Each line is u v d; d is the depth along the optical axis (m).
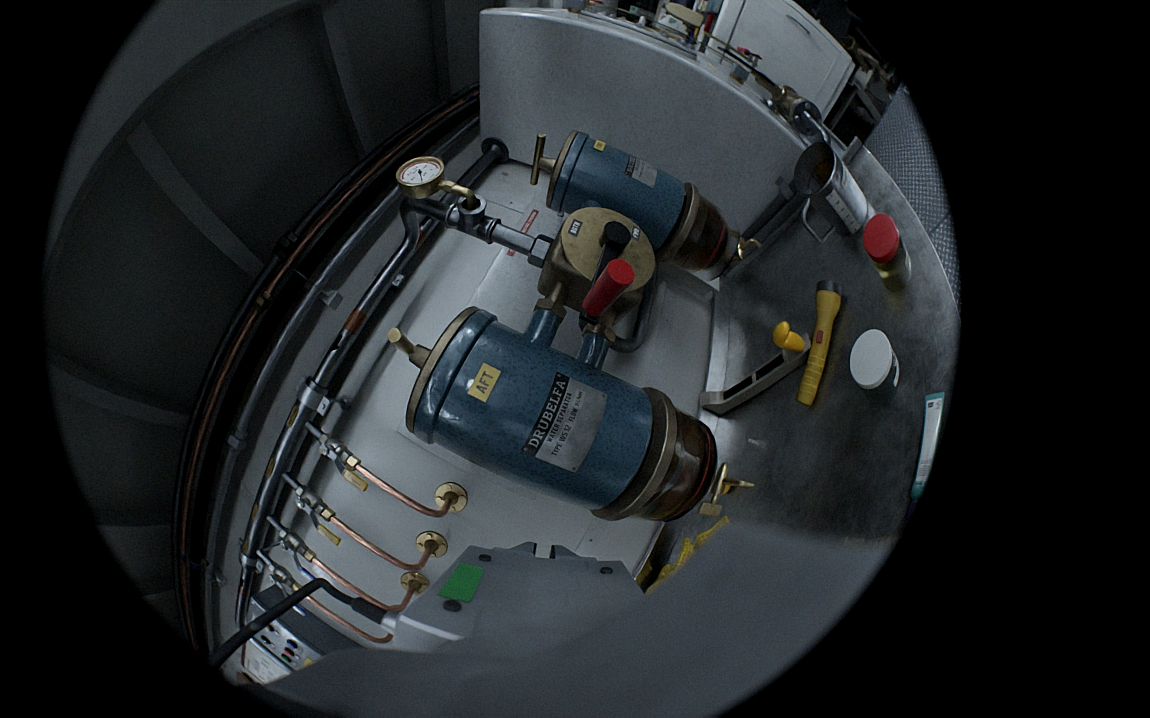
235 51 0.165
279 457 0.278
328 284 0.552
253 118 0.328
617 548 0.343
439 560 0.333
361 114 0.571
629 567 0.319
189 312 0.350
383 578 0.300
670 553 0.302
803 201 0.273
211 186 0.312
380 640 0.163
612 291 0.179
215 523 0.217
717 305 0.532
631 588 0.058
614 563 0.084
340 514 0.352
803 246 0.287
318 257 0.512
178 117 0.140
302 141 0.505
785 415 0.240
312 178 0.608
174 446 0.282
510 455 0.193
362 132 0.616
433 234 0.615
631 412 0.200
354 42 0.426
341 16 0.323
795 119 0.223
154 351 0.243
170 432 0.277
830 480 0.092
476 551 0.098
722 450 0.357
